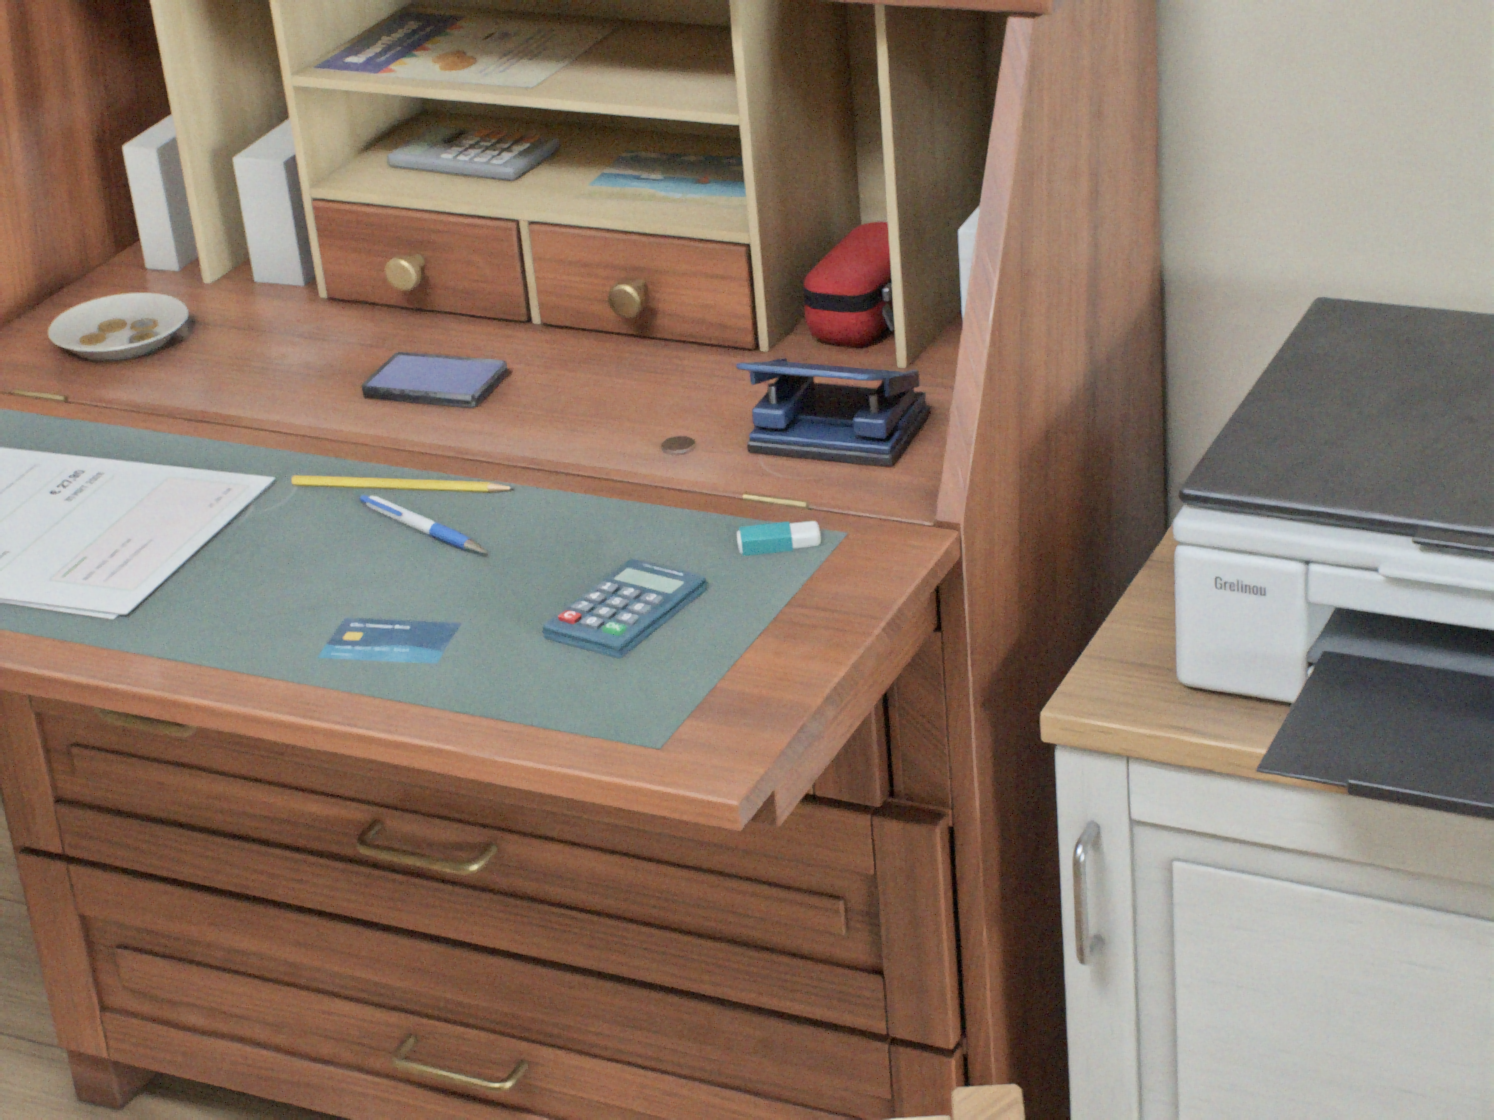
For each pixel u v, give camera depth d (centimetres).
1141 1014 223.3
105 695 200.9
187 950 264.5
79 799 261.5
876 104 246.2
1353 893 209.9
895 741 220.8
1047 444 223.3
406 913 249.1
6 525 221.5
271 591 209.8
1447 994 209.8
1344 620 211.4
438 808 242.8
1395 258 235.2
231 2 258.3
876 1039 233.0
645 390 234.1
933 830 220.4
